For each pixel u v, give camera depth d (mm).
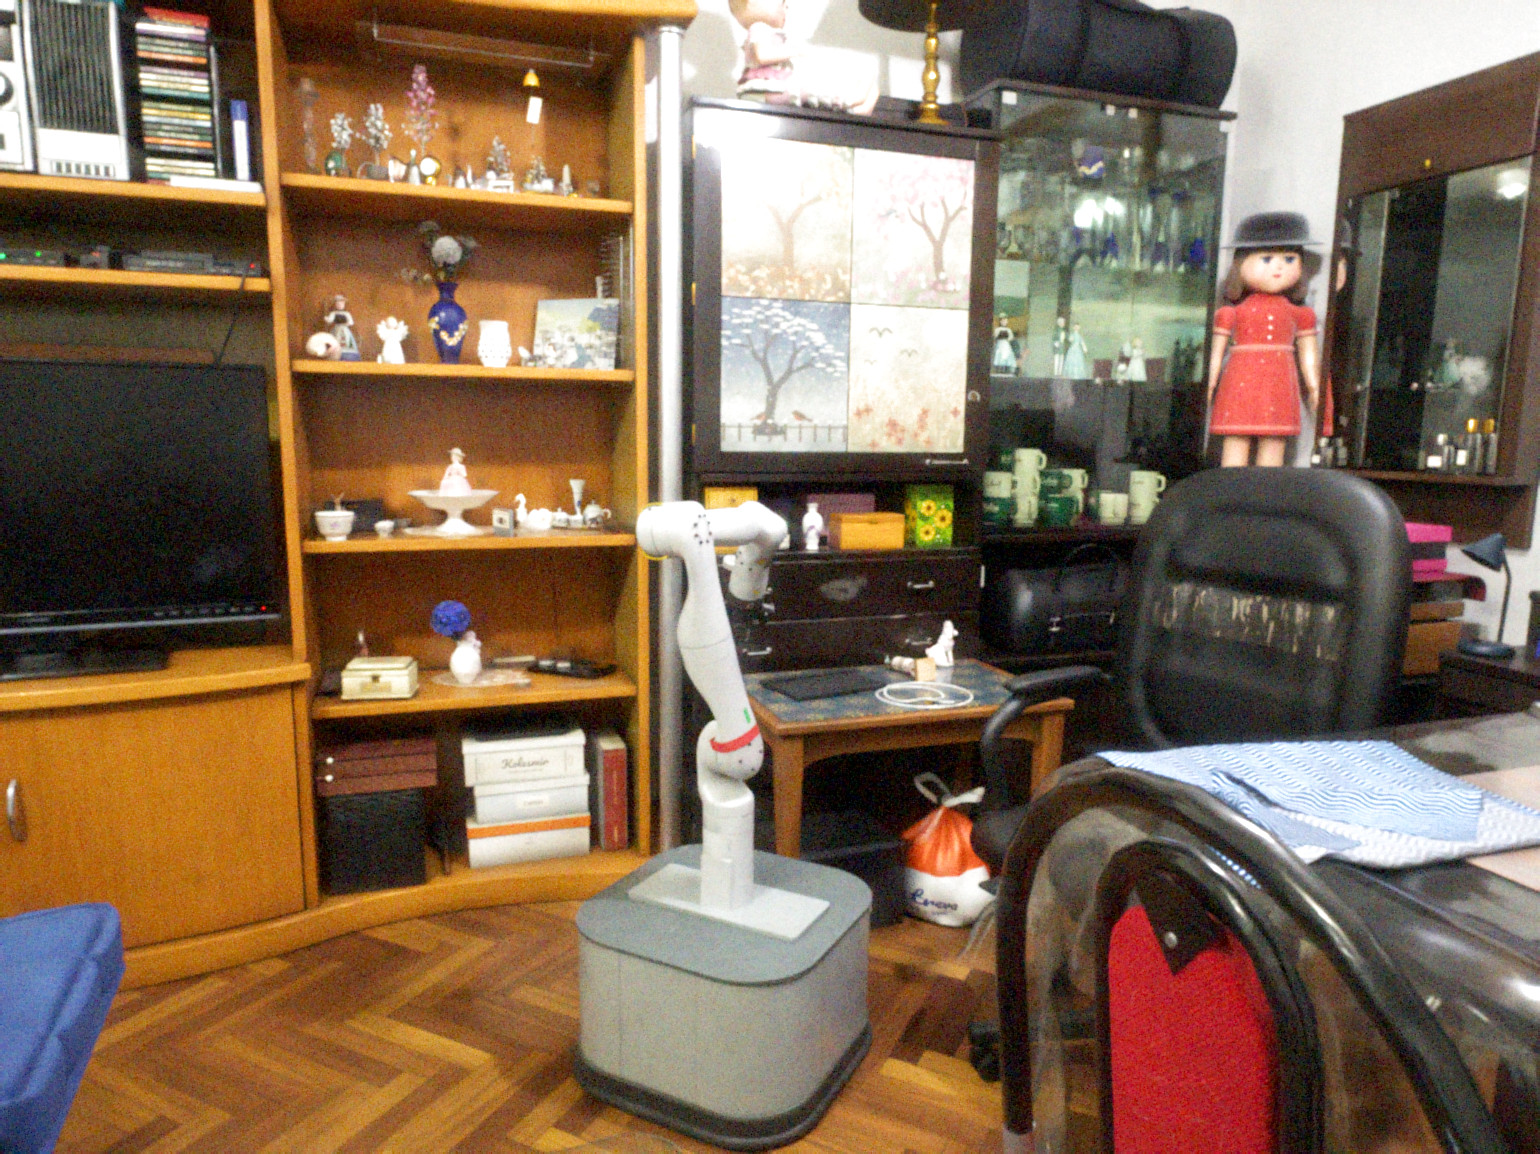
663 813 2558
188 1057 1888
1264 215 2898
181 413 2175
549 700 2492
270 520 2272
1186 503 1936
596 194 2668
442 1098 1783
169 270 2072
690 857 2076
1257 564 1809
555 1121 1728
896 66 2917
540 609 2780
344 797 2347
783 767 2118
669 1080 1701
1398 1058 448
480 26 2291
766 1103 1656
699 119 2370
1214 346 3013
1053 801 685
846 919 1823
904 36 2912
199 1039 1943
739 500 2564
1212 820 543
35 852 2025
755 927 1769
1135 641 2002
